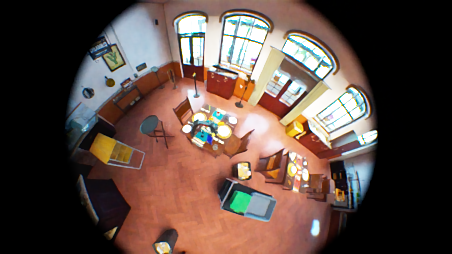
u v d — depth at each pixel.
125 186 1.103
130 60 1.295
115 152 1.077
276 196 1.603
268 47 1.311
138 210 0.936
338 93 0.896
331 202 0.809
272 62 1.553
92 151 0.540
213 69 2.320
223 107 2.829
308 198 1.515
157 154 1.750
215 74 2.353
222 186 1.540
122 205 0.754
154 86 2.897
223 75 2.253
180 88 3.127
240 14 0.890
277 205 1.470
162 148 1.852
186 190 1.495
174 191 1.426
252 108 3.053
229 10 0.797
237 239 0.994
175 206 1.255
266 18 0.719
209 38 1.660
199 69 2.968
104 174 0.969
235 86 2.900
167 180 1.512
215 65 2.362
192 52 2.337
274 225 1.167
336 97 0.997
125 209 0.743
